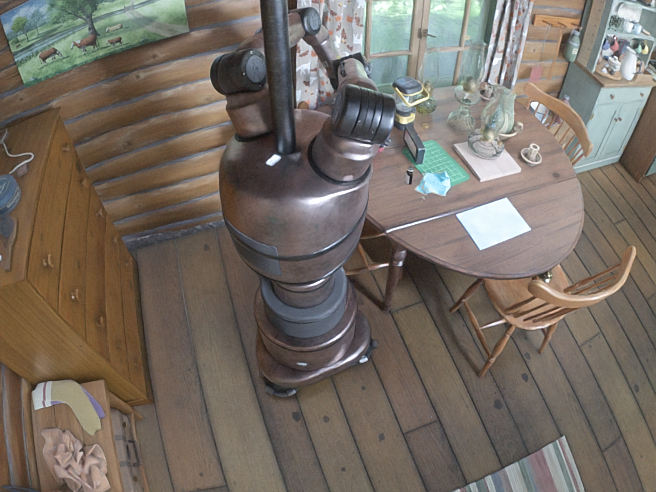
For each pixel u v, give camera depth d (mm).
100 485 1128
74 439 1238
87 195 1684
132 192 2083
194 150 2023
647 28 2015
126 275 2038
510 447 1630
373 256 2333
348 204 999
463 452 1642
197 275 2272
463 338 2007
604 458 1500
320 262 1083
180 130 1906
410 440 1700
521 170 1689
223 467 1632
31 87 1415
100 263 1670
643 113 2431
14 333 1105
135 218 2228
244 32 1631
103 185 1976
